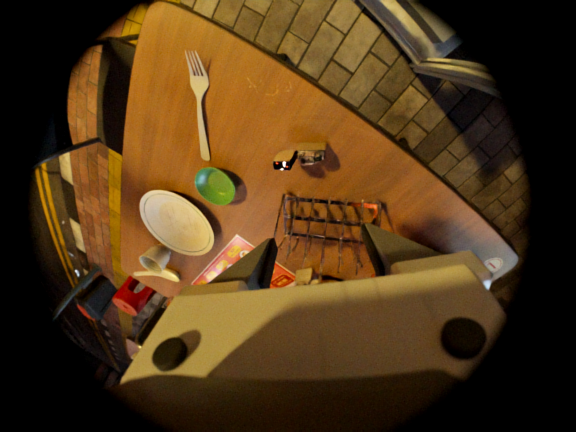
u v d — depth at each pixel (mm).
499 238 319
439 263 54
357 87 876
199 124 327
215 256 526
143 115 347
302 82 268
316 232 406
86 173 1609
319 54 837
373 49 780
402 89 835
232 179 381
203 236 477
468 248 346
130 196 476
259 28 827
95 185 1664
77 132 1380
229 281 75
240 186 386
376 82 846
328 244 416
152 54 284
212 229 471
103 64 580
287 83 273
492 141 838
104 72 596
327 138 302
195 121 333
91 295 2482
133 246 601
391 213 345
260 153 340
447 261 53
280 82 274
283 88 277
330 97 271
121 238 594
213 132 338
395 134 944
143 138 375
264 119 307
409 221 346
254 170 360
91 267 2721
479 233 324
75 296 2425
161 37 268
